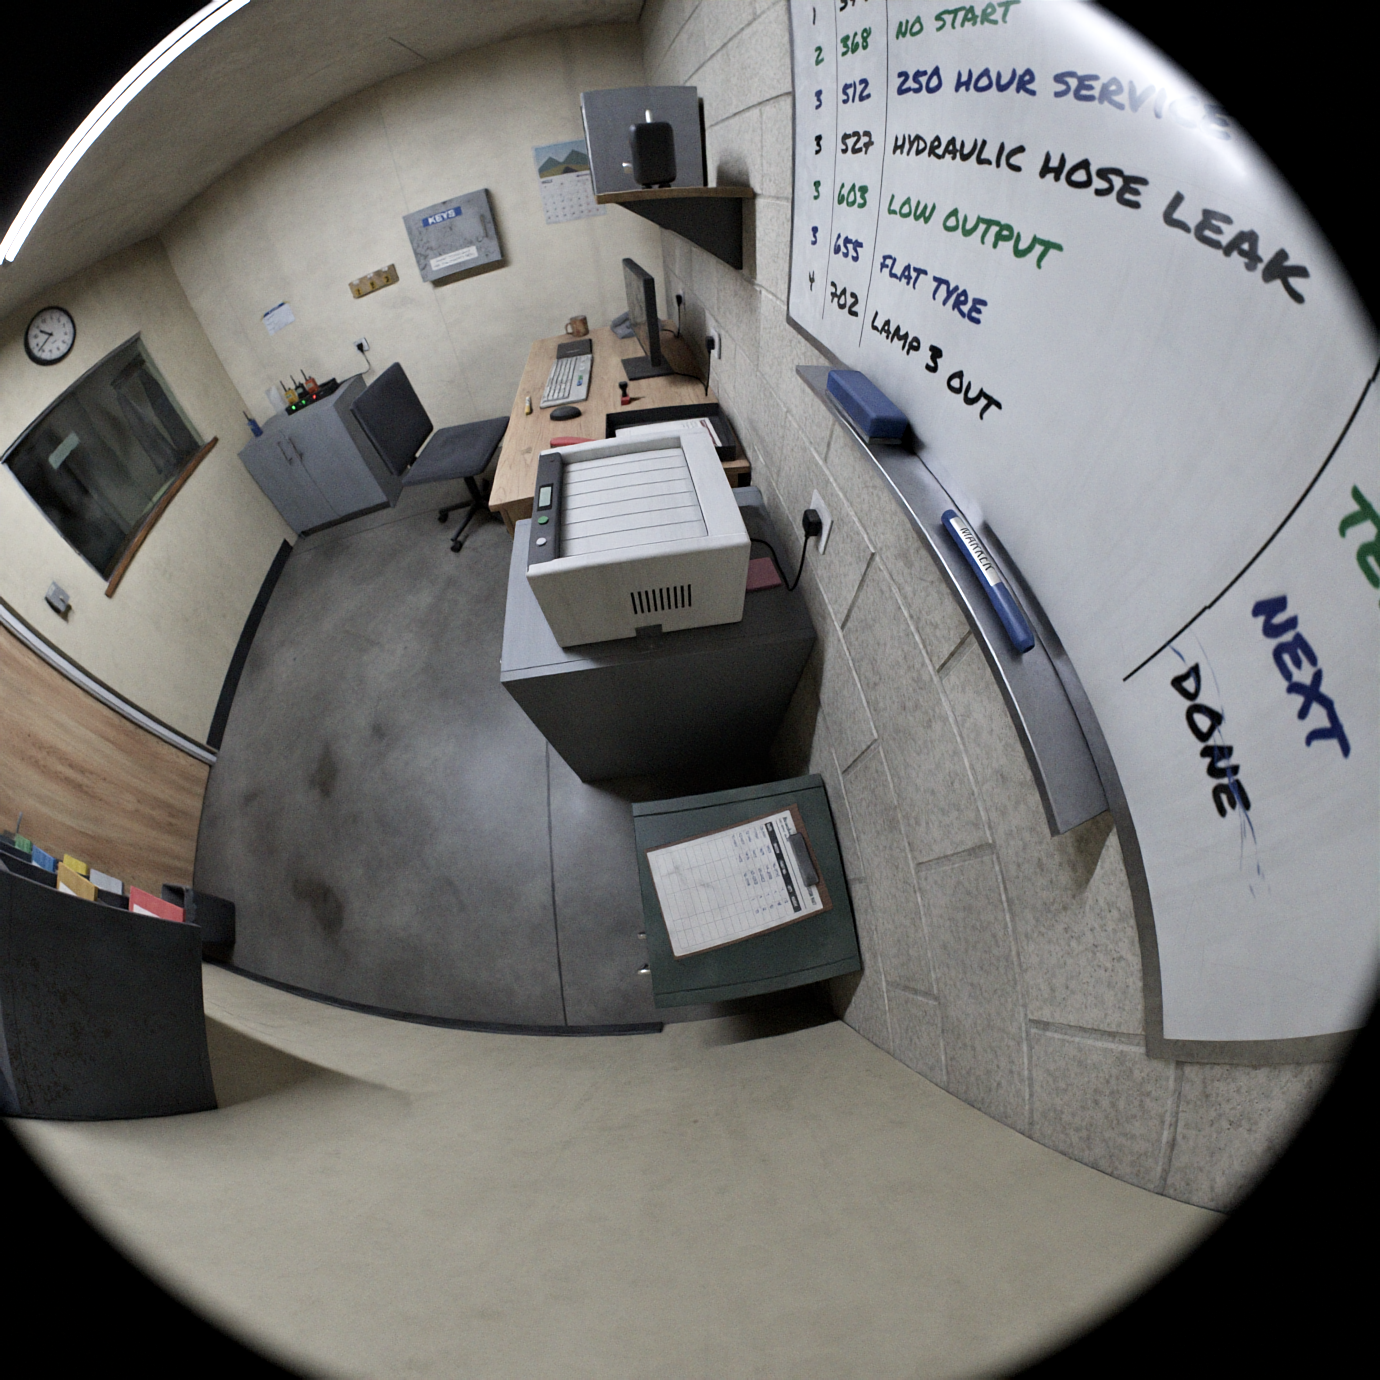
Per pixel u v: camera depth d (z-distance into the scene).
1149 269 0.067
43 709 0.582
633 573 0.696
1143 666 0.164
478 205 1.221
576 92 0.819
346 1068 0.523
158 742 1.228
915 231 0.235
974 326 0.232
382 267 1.400
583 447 0.843
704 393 1.311
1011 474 0.256
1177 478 0.114
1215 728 0.109
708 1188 0.267
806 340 0.545
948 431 0.317
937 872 0.458
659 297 1.868
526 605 0.924
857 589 0.631
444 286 1.602
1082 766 0.212
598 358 1.555
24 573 0.461
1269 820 0.063
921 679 0.484
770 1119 0.414
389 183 1.013
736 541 0.669
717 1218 0.209
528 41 0.516
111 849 0.813
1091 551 0.196
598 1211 0.230
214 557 1.652
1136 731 0.171
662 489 0.793
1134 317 0.096
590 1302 0.092
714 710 1.065
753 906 0.758
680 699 0.990
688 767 1.436
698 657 0.844
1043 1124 0.161
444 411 2.260
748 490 1.058
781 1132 0.370
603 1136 0.412
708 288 1.049
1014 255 0.156
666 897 0.781
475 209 1.236
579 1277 0.123
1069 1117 0.136
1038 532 0.244
